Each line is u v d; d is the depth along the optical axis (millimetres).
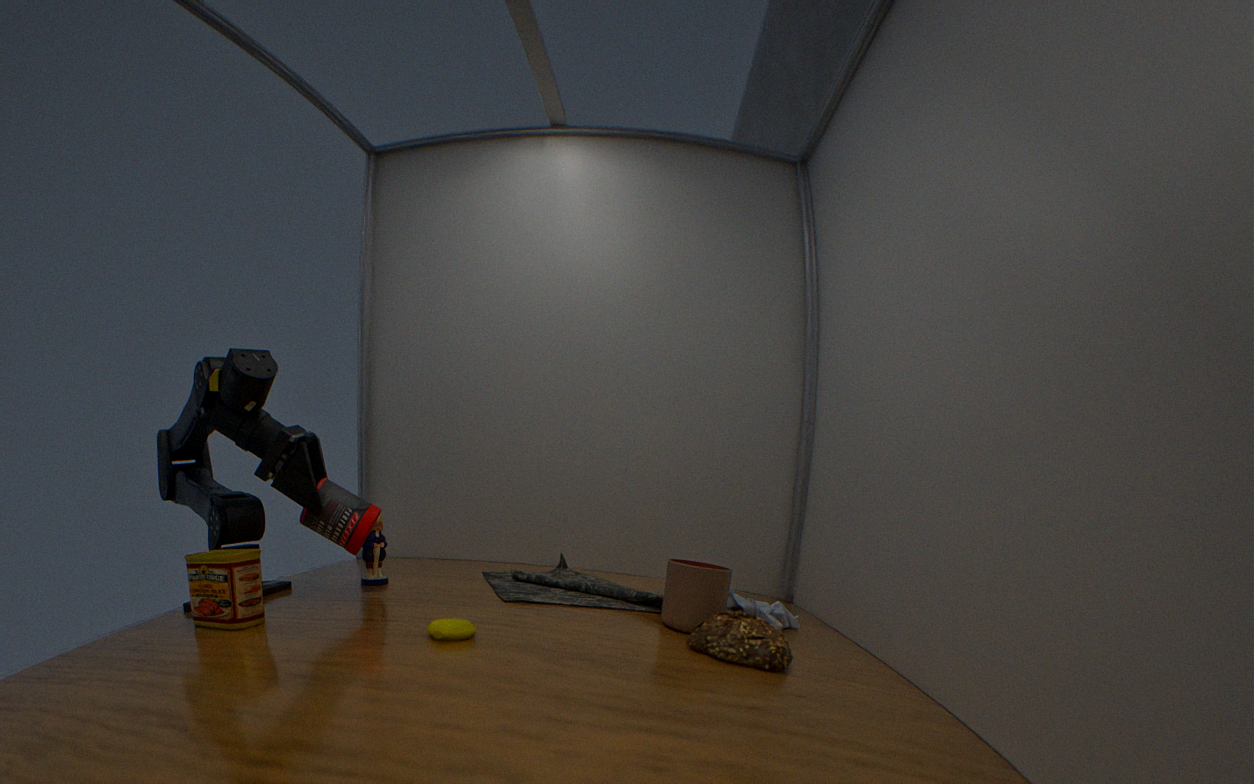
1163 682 147
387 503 1157
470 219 808
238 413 602
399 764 295
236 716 352
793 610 883
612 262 794
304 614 639
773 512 943
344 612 646
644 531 1041
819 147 435
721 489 955
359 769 289
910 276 364
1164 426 90
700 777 291
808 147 462
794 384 809
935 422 413
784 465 893
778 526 952
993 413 299
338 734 328
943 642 449
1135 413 114
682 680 446
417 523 1162
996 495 327
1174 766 138
